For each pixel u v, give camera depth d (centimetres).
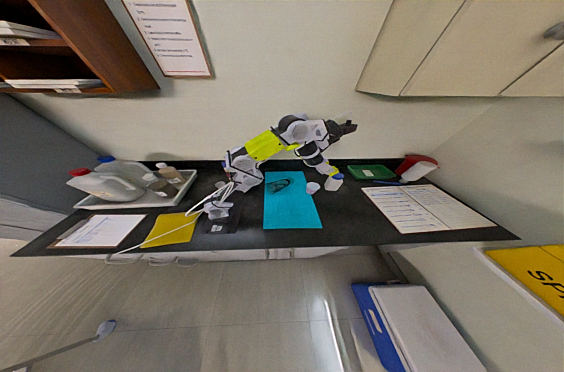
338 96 50.9
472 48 24.4
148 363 70.6
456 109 56.7
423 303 69.3
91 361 71.0
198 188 67.5
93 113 53.2
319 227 50.2
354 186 69.7
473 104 55.2
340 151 75.0
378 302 71.7
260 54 40.3
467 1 20.6
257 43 38.3
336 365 70.5
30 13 32.4
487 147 57.2
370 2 33.0
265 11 33.6
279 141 26.7
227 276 101.8
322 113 56.3
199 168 81.0
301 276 102.2
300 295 93.2
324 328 81.0
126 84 35.6
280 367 69.9
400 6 30.9
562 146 42.4
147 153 71.6
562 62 26.6
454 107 56.0
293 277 101.6
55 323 81.8
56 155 55.3
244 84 46.6
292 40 38.0
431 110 56.7
